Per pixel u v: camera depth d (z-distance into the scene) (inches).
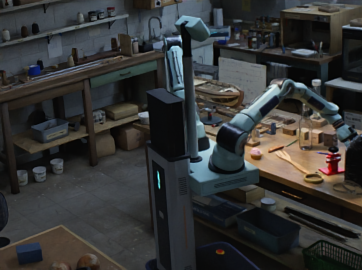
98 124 226.18
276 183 129.54
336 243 140.97
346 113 202.79
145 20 248.16
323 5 214.80
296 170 128.11
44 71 224.31
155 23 250.83
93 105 243.83
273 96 120.15
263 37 230.11
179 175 121.10
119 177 210.18
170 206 123.62
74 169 221.47
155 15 250.11
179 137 119.83
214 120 158.18
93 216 186.43
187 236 124.84
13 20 220.76
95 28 237.64
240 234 149.48
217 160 119.33
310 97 124.64
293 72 235.06
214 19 260.85
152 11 249.03
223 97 149.87
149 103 125.89
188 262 126.37
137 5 241.92
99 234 175.86
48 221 187.13
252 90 167.43
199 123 132.51
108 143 228.04
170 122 118.96
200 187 117.65
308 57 205.69
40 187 210.82
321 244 136.32
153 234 172.00
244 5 254.48
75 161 228.27
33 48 226.60
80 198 198.99
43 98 206.94
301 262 135.84
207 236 167.32
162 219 128.75
